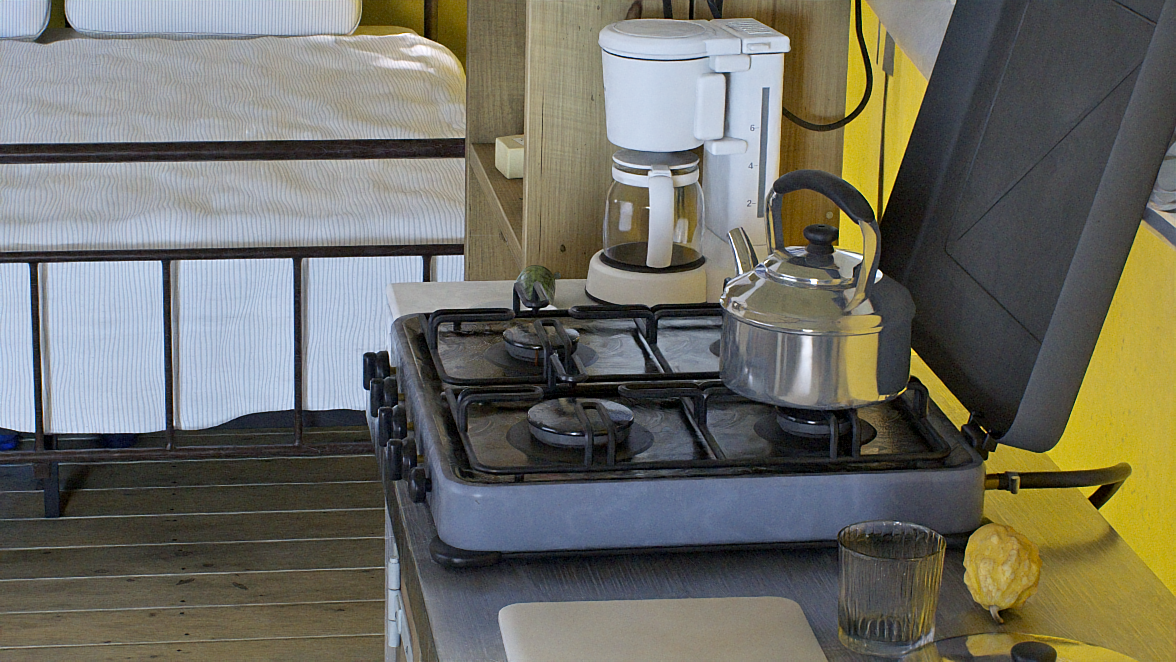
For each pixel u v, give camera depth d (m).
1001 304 2.557
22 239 4.399
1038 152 2.562
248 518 4.851
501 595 2.253
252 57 5.703
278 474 5.066
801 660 2.122
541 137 3.324
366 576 4.612
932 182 2.794
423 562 2.317
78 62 5.605
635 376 2.554
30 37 5.907
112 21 5.912
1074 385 2.344
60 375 4.441
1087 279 2.318
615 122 3.135
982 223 2.654
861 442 2.424
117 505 4.895
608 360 2.636
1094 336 2.335
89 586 4.542
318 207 4.574
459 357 2.634
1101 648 2.154
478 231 3.998
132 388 4.455
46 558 4.652
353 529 4.813
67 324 4.407
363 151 4.337
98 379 4.446
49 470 4.442
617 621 2.185
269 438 5.251
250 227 4.461
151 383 4.463
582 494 2.298
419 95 5.404
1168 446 2.504
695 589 2.275
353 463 5.131
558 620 2.184
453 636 2.172
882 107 3.468
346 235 4.472
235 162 4.838
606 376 2.550
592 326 2.739
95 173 4.777
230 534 4.777
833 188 2.362
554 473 2.336
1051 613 2.244
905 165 2.784
